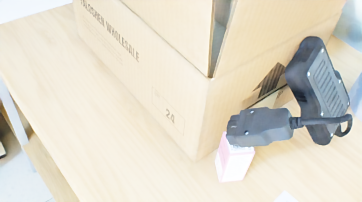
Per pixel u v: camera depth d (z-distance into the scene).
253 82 0.419
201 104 0.383
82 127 0.484
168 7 0.344
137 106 0.515
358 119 0.528
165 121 0.473
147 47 0.424
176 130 0.458
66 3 0.661
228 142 0.393
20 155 1.435
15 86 0.523
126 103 0.517
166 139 0.481
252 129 0.373
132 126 0.491
